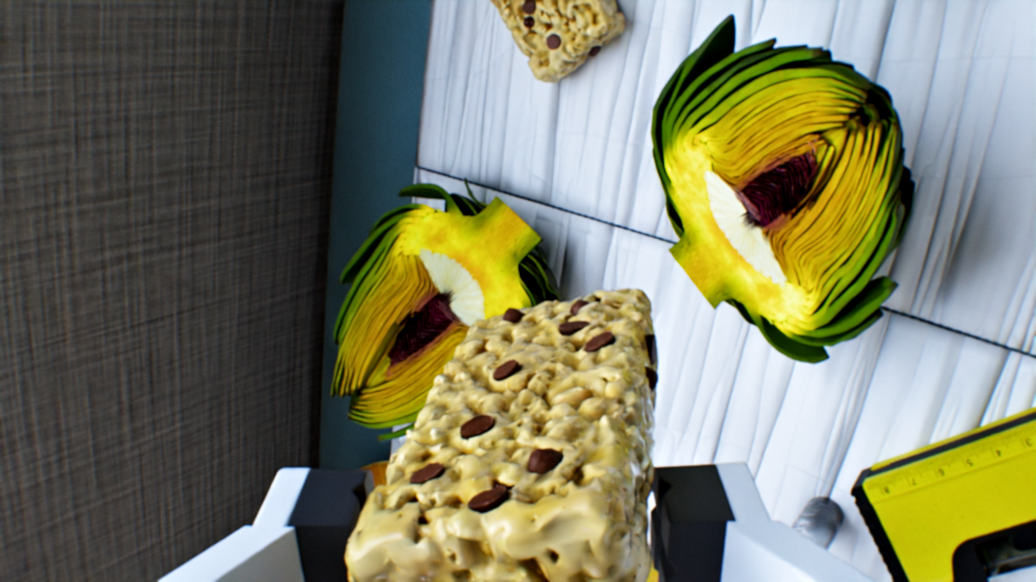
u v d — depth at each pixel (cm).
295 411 56.5
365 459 46.4
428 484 11.8
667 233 32.5
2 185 35.2
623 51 31.9
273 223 49.8
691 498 12.1
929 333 27.7
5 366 37.8
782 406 31.4
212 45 42.4
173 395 47.2
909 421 28.7
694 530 11.6
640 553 10.5
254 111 46.1
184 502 50.2
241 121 45.5
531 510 10.4
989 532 26.0
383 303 34.9
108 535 45.9
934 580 27.4
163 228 43.3
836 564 10.4
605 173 33.5
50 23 34.7
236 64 44.0
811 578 10.2
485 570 10.6
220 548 11.1
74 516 43.5
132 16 38.0
